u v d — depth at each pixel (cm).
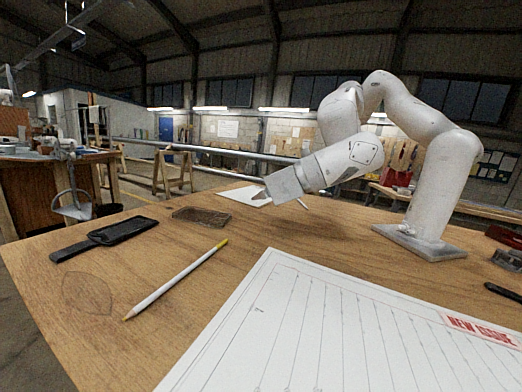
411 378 13.3
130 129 628.4
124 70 752.6
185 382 11.8
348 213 63.3
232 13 443.2
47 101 519.7
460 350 15.9
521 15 268.0
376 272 29.1
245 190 76.5
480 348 16.1
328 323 18.5
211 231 36.4
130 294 18.7
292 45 454.2
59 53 612.9
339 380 13.1
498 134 310.1
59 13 476.8
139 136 668.8
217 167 577.0
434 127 38.4
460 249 39.3
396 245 40.9
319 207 66.2
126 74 756.3
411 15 296.8
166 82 646.0
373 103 49.4
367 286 25.1
